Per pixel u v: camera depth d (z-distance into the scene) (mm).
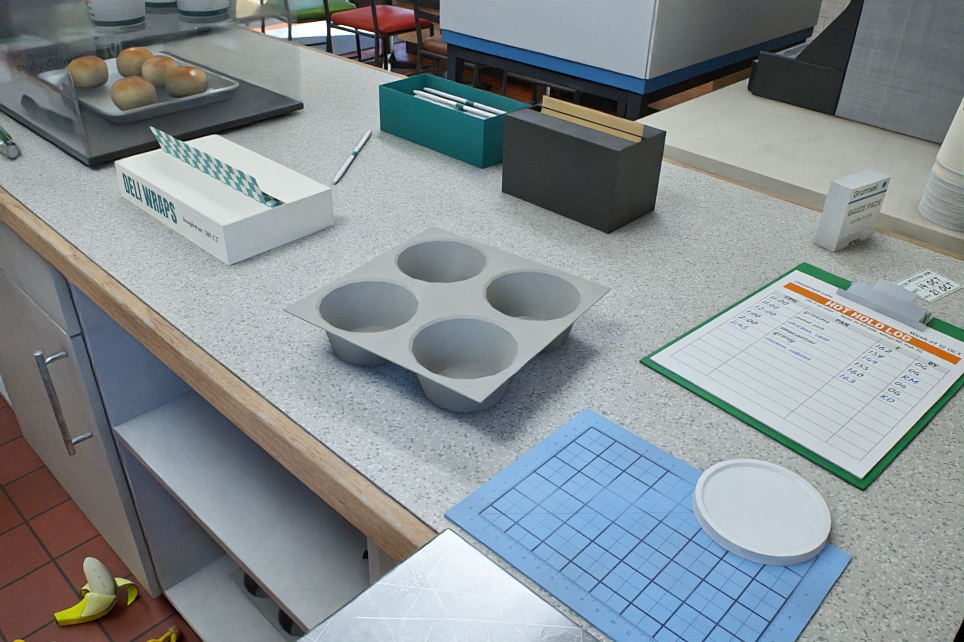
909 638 496
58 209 1002
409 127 1227
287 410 676
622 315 821
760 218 1037
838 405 695
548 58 1760
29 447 1915
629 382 724
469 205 1042
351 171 1130
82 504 1576
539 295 807
